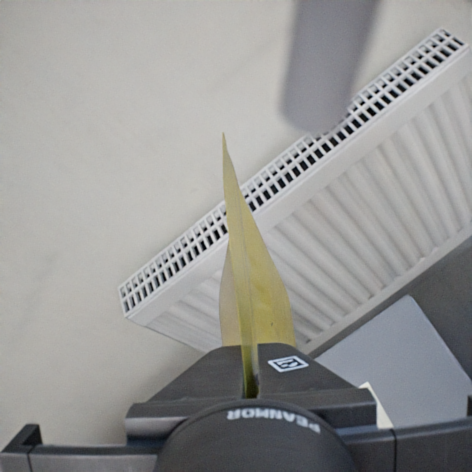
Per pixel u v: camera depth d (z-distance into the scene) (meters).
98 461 0.128
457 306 1.183
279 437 0.105
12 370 0.946
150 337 1.022
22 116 0.600
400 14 0.680
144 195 0.759
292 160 0.731
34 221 0.719
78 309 0.887
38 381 1.001
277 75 0.689
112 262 0.834
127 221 0.783
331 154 0.695
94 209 0.744
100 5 0.539
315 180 0.714
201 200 0.807
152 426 0.138
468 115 0.733
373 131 0.685
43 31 0.536
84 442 1.263
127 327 0.972
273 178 0.737
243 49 0.643
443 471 0.125
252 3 0.600
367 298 1.017
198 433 0.113
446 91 0.685
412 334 0.495
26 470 0.130
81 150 0.666
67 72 0.582
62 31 0.545
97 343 0.976
